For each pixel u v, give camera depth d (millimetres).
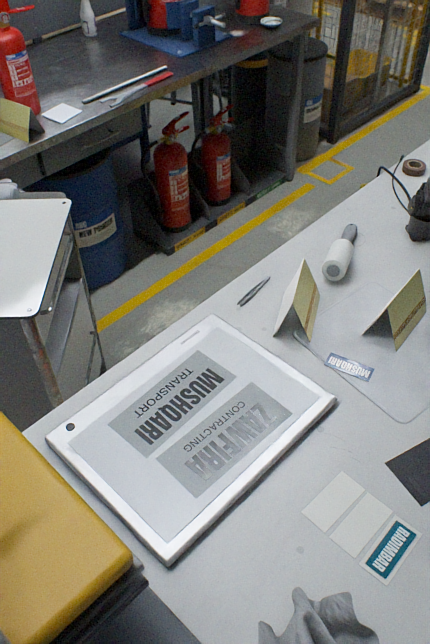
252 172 3193
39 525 701
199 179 3057
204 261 2753
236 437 1001
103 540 686
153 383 1089
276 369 1105
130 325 2476
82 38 2502
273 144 3120
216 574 863
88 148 2109
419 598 831
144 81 2179
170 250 2773
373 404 1070
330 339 1181
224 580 857
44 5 2423
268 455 978
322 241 1405
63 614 631
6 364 1429
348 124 3523
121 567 671
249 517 924
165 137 2533
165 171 2594
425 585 843
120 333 2445
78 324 1736
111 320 2498
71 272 1764
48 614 629
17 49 1837
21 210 1570
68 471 990
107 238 2499
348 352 1155
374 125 3627
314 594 839
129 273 2709
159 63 2292
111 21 2638
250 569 867
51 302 1399
